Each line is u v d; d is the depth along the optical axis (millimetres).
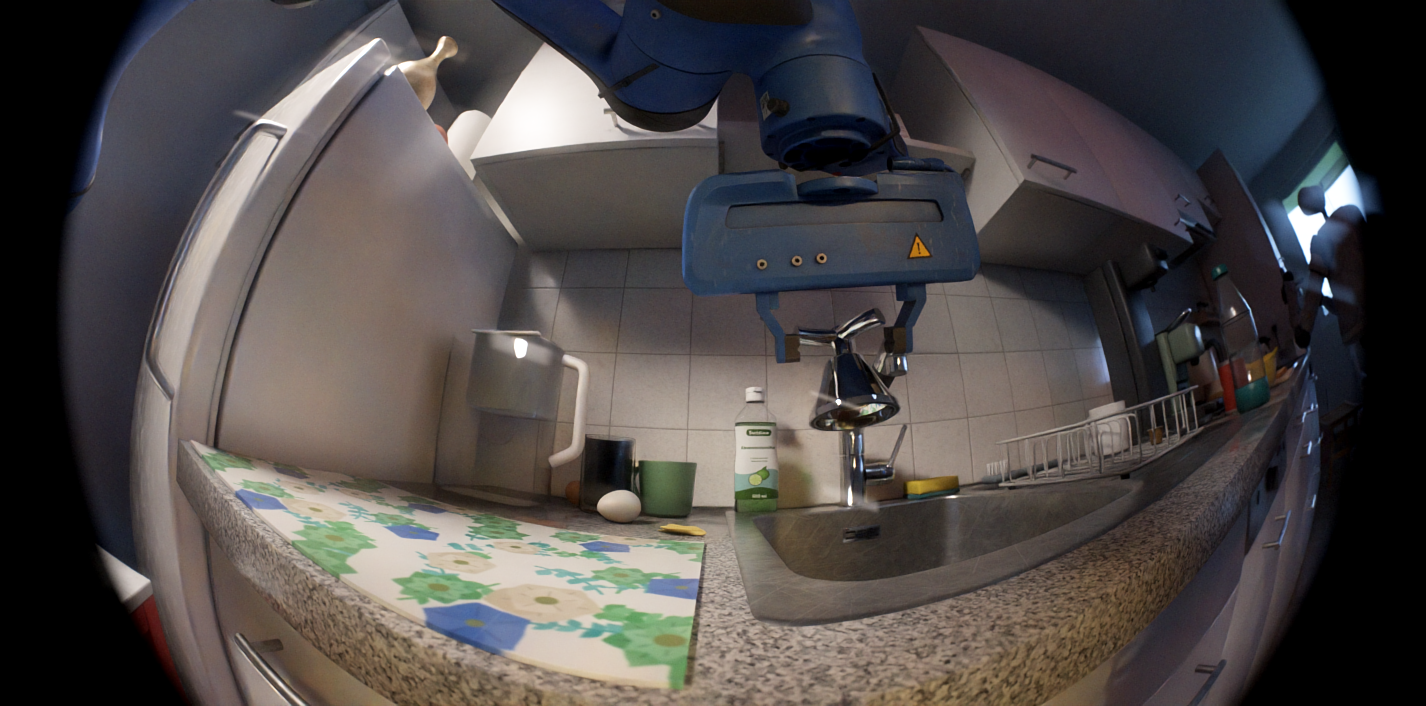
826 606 142
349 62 255
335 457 284
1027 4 755
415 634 69
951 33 1002
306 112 212
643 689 74
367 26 547
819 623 124
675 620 128
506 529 265
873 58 1195
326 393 286
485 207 648
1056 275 832
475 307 638
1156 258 414
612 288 806
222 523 59
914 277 216
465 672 63
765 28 180
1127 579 63
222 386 142
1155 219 547
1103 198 549
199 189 290
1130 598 58
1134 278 476
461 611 95
